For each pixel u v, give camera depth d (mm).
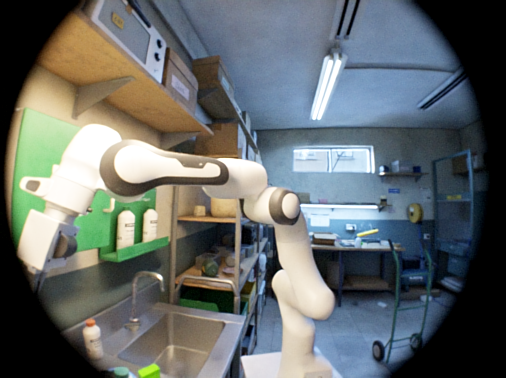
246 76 2259
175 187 1355
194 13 1426
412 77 2031
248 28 1576
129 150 340
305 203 3407
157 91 727
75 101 663
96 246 616
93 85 659
